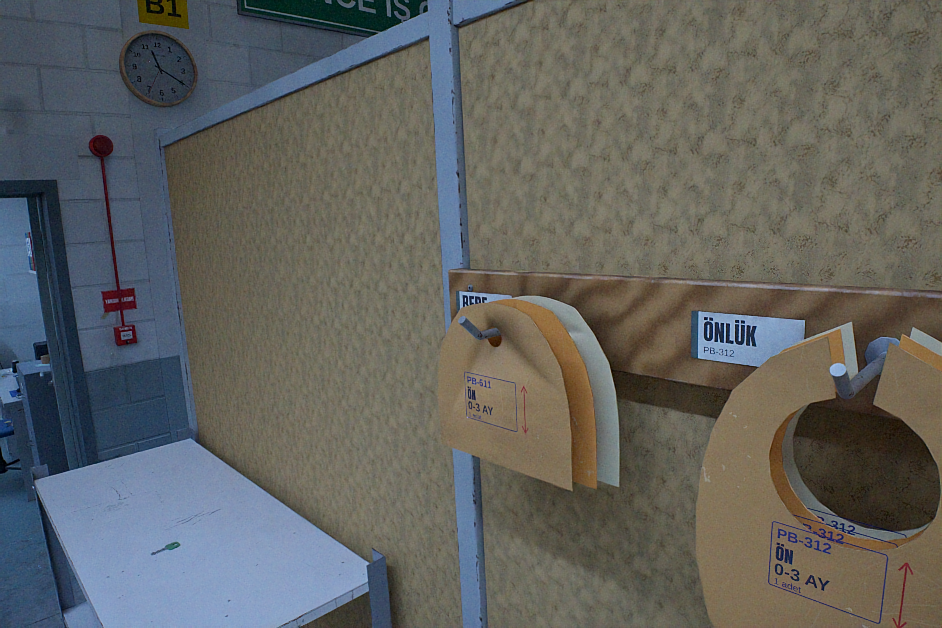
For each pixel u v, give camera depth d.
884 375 0.325
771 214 0.472
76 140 2.645
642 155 0.548
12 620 2.755
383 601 0.945
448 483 0.835
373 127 0.842
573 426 0.536
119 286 2.810
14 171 2.489
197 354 1.544
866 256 0.427
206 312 1.448
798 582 0.376
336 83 0.895
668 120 0.524
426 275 0.803
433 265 0.790
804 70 0.438
